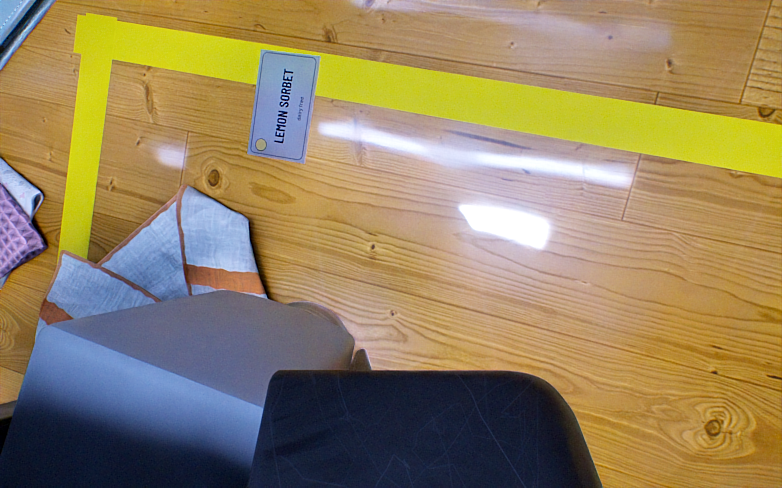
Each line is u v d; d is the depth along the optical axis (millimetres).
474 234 267
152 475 61
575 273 256
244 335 88
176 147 307
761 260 235
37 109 329
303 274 294
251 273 285
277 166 291
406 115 270
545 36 249
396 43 268
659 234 245
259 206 296
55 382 64
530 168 257
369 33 271
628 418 256
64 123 325
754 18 227
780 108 228
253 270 286
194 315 90
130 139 314
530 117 254
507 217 262
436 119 266
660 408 252
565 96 249
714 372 245
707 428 248
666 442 253
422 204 272
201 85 298
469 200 266
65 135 326
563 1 246
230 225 282
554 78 250
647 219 246
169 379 62
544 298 261
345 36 274
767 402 240
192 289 302
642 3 237
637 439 256
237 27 289
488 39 256
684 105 237
